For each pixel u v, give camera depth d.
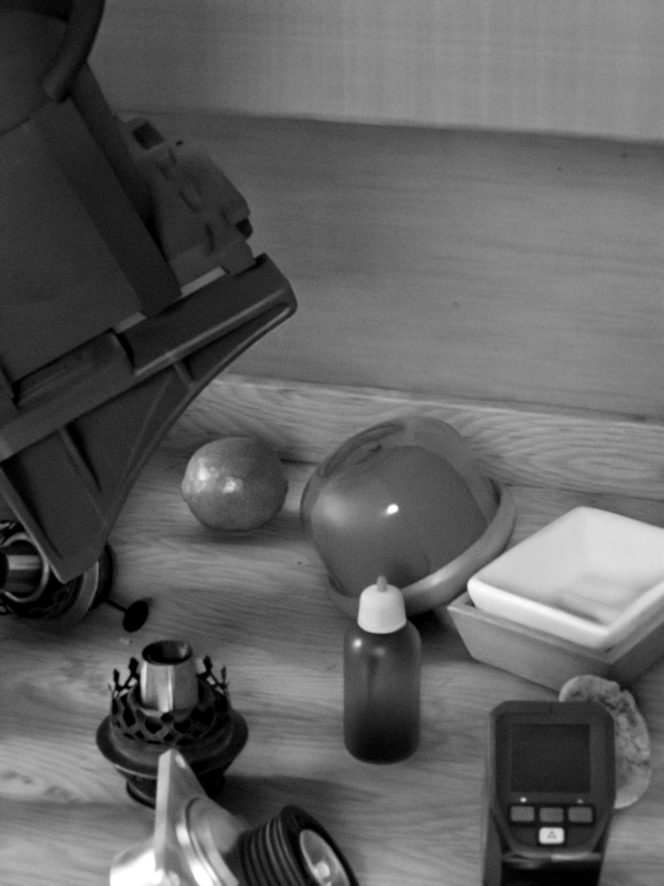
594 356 1.154
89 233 0.518
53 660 0.988
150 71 0.808
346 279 1.179
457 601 0.967
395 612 0.870
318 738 0.919
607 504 1.146
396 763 0.899
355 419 1.181
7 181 0.498
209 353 0.551
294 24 0.782
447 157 1.128
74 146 0.497
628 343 1.144
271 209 1.173
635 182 1.102
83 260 0.521
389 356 1.192
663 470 1.138
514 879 0.705
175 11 0.794
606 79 0.755
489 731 0.728
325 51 0.783
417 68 0.776
